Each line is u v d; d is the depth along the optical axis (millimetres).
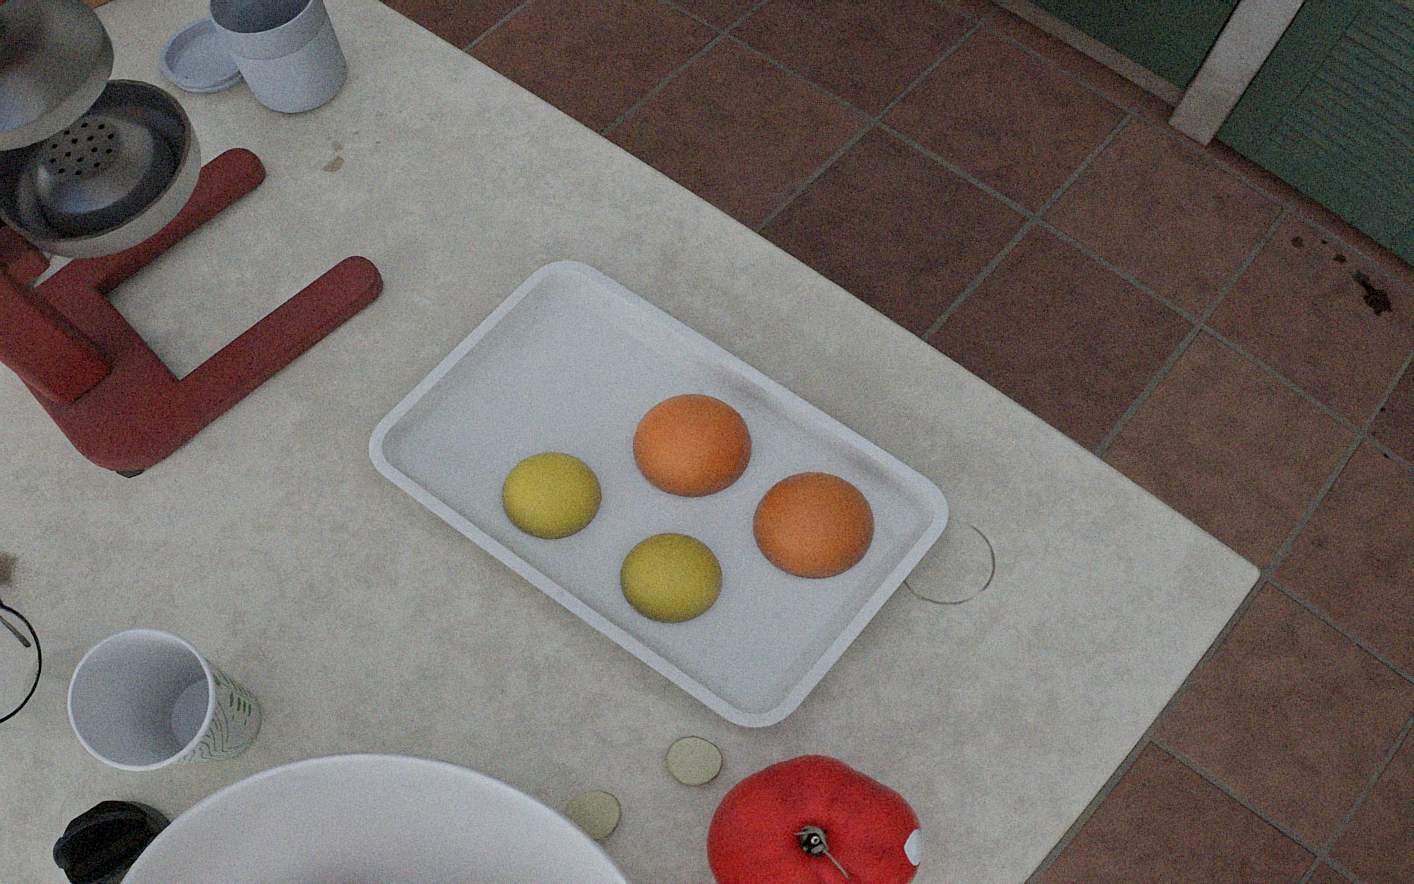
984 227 1854
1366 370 1759
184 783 657
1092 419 1729
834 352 761
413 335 767
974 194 1877
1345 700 1562
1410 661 1581
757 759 665
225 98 843
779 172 1892
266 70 774
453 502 717
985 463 732
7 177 612
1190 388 1747
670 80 1965
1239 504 1677
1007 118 1934
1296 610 1614
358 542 714
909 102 1945
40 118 504
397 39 862
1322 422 1726
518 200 806
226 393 729
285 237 796
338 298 753
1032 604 698
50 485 728
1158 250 1839
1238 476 1693
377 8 874
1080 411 1734
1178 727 1553
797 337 765
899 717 673
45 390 693
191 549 712
